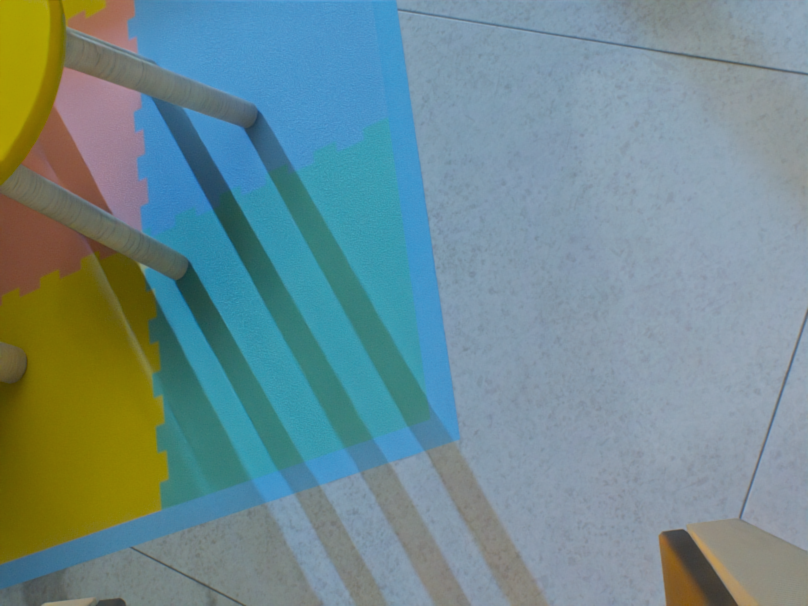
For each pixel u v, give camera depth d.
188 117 1.725
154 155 1.741
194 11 1.761
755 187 1.312
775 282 1.281
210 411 1.599
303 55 1.646
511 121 1.475
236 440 1.569
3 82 1.453
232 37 1.715
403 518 1.437
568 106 1.442
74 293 1.762
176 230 1.692
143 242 1.616
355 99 1.588
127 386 1.677
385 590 1.429
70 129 1.836
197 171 1.696
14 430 1.765
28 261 1.822
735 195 1.321
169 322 1.664
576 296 1.387
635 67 1.410
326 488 1.496
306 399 1.530
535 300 1.411
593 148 1.415
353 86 1.594
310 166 1.602
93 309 1.738
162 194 1.719
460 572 1.387
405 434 1.452
